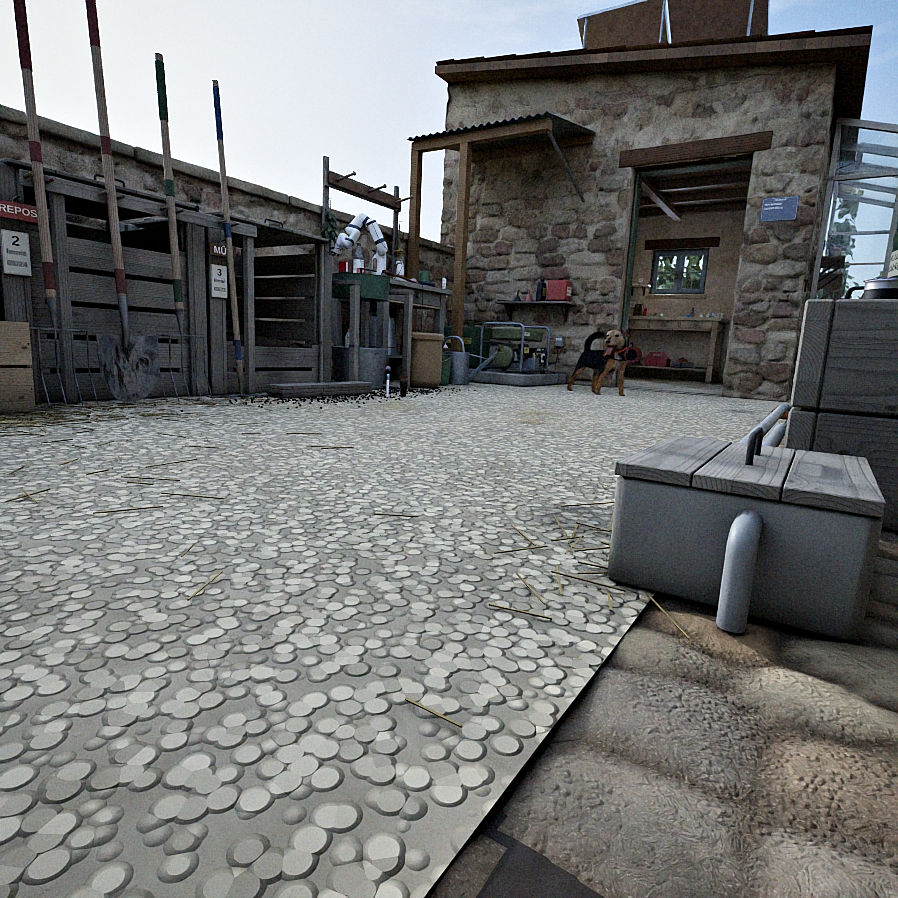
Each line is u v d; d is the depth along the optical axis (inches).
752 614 27.86
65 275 90.25
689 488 28.87
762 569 27.36
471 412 112.25
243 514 40.45
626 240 213.37
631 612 28.12
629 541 30.69
